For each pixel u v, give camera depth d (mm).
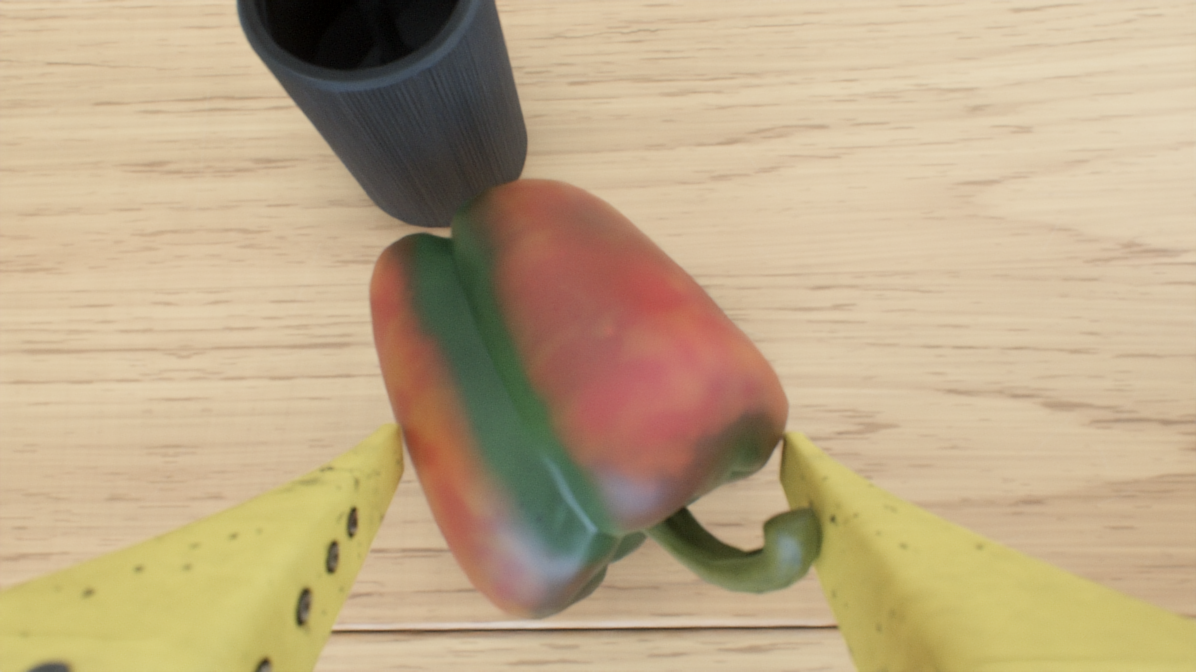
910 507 103
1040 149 203
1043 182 201
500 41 160
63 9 227
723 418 117
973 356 189
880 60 212
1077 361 188
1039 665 69
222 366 196
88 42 224
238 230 206
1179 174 200
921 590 82
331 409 192
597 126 210
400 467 134
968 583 83
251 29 140
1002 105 207
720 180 204
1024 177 201
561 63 216
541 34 219
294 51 158
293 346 196
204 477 188
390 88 138
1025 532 178
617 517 117
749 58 214
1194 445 181
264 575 83
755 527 180
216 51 221
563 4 221
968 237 197
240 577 81
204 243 205
